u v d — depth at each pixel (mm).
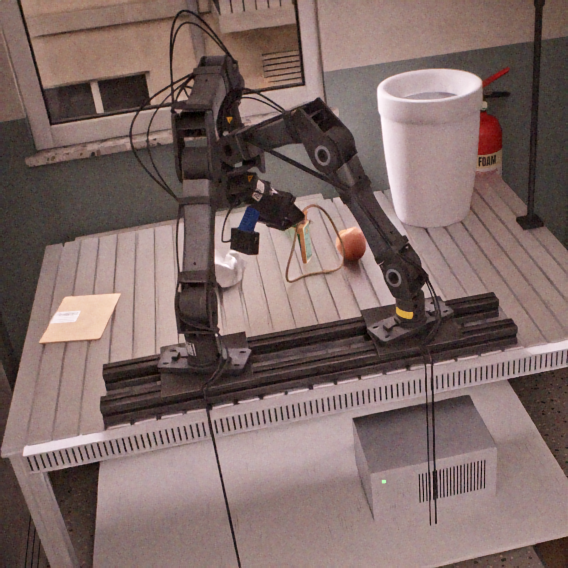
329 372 1735
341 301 2000
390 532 2268
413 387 1748
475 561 2499
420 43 2561
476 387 2765
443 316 1800
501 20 2590
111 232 2583
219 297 2082
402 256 1694
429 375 1740
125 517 2383
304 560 2208
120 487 2487
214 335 1698
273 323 1940
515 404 2679
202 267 1660
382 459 2253
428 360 1770
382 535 2261
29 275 2612
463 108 2097
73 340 1935
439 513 2312
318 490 2420
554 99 2774
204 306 1648
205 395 1629
